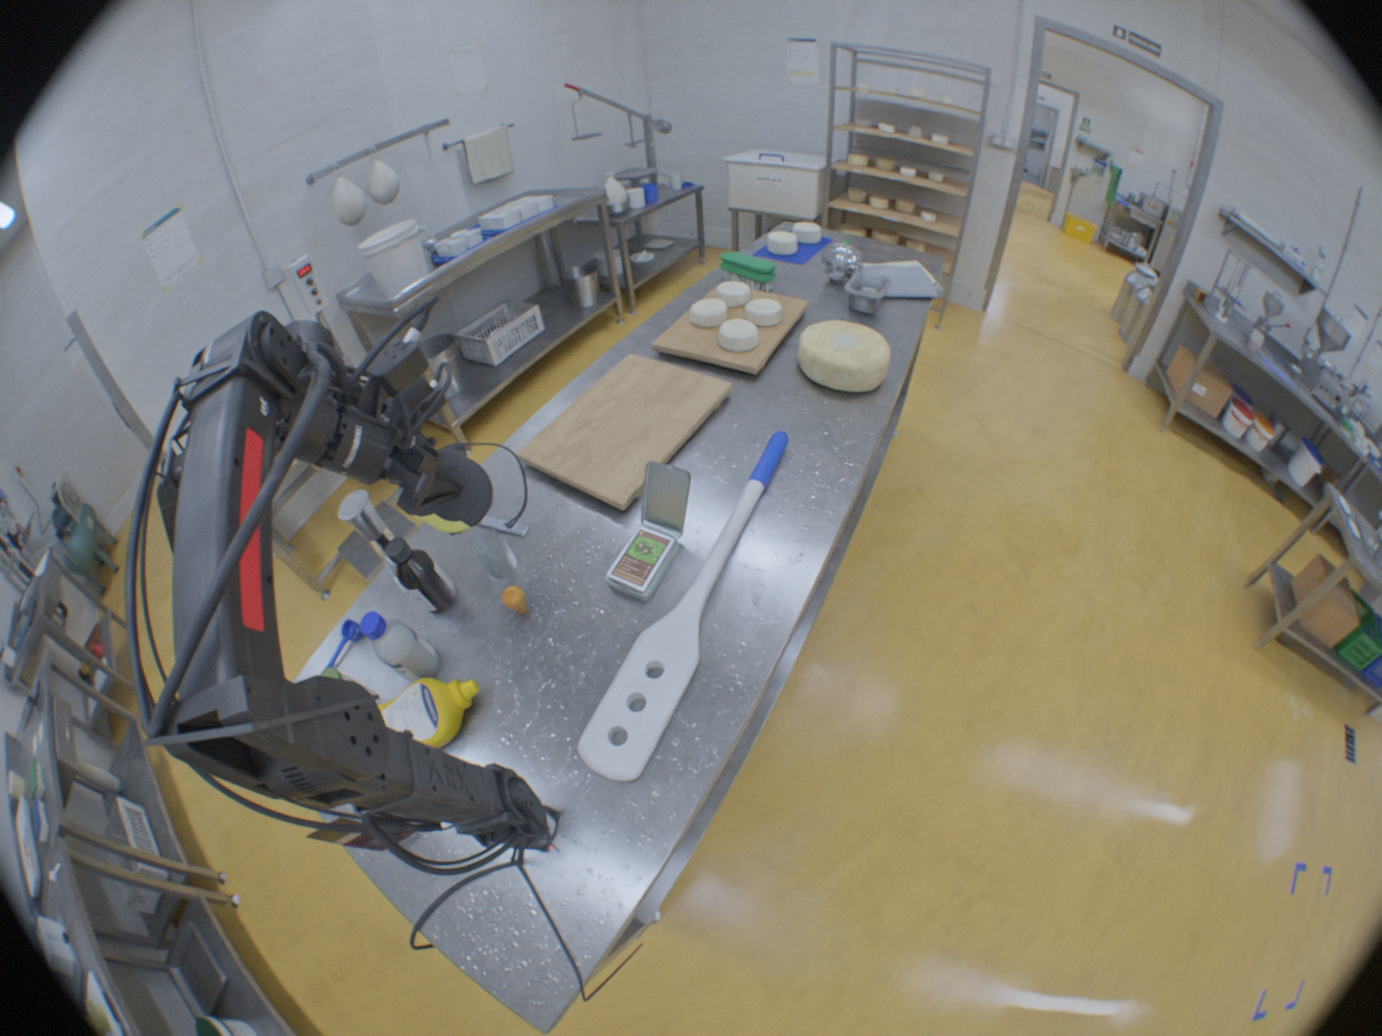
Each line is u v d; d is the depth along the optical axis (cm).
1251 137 76.5
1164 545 164.4
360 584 174.3
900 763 126.3
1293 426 167.6
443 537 75.4
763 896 105.7
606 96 253.1
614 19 211.8
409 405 50.3
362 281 178.6
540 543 73.7
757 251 143.9
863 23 180.5
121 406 87.7
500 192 230.4
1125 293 287.1
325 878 98.9
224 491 16.1
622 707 54.6
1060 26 116.1
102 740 93.1
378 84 127.3
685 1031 80.3
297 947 78.6
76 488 155.8
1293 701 98.4
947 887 100.7
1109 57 262.9
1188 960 54.3
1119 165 381.2
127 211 54.4
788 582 67.4
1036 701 132.1
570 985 35.5
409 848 44.5
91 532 159.1
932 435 212.6
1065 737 122.5
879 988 84.4
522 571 70.5
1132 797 103.4
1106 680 131.8
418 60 135.1
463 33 143.0
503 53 171.1
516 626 64.7
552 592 68.0
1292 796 71.8
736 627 63.5
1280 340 145.6
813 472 80.2
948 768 123.3
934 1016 75.1
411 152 167.5
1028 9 119.0
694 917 102.7
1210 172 118.9
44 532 109.4
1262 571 129.1
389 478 60.5
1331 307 93.0
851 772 126.3
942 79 188.9
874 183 270.6
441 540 75.0
